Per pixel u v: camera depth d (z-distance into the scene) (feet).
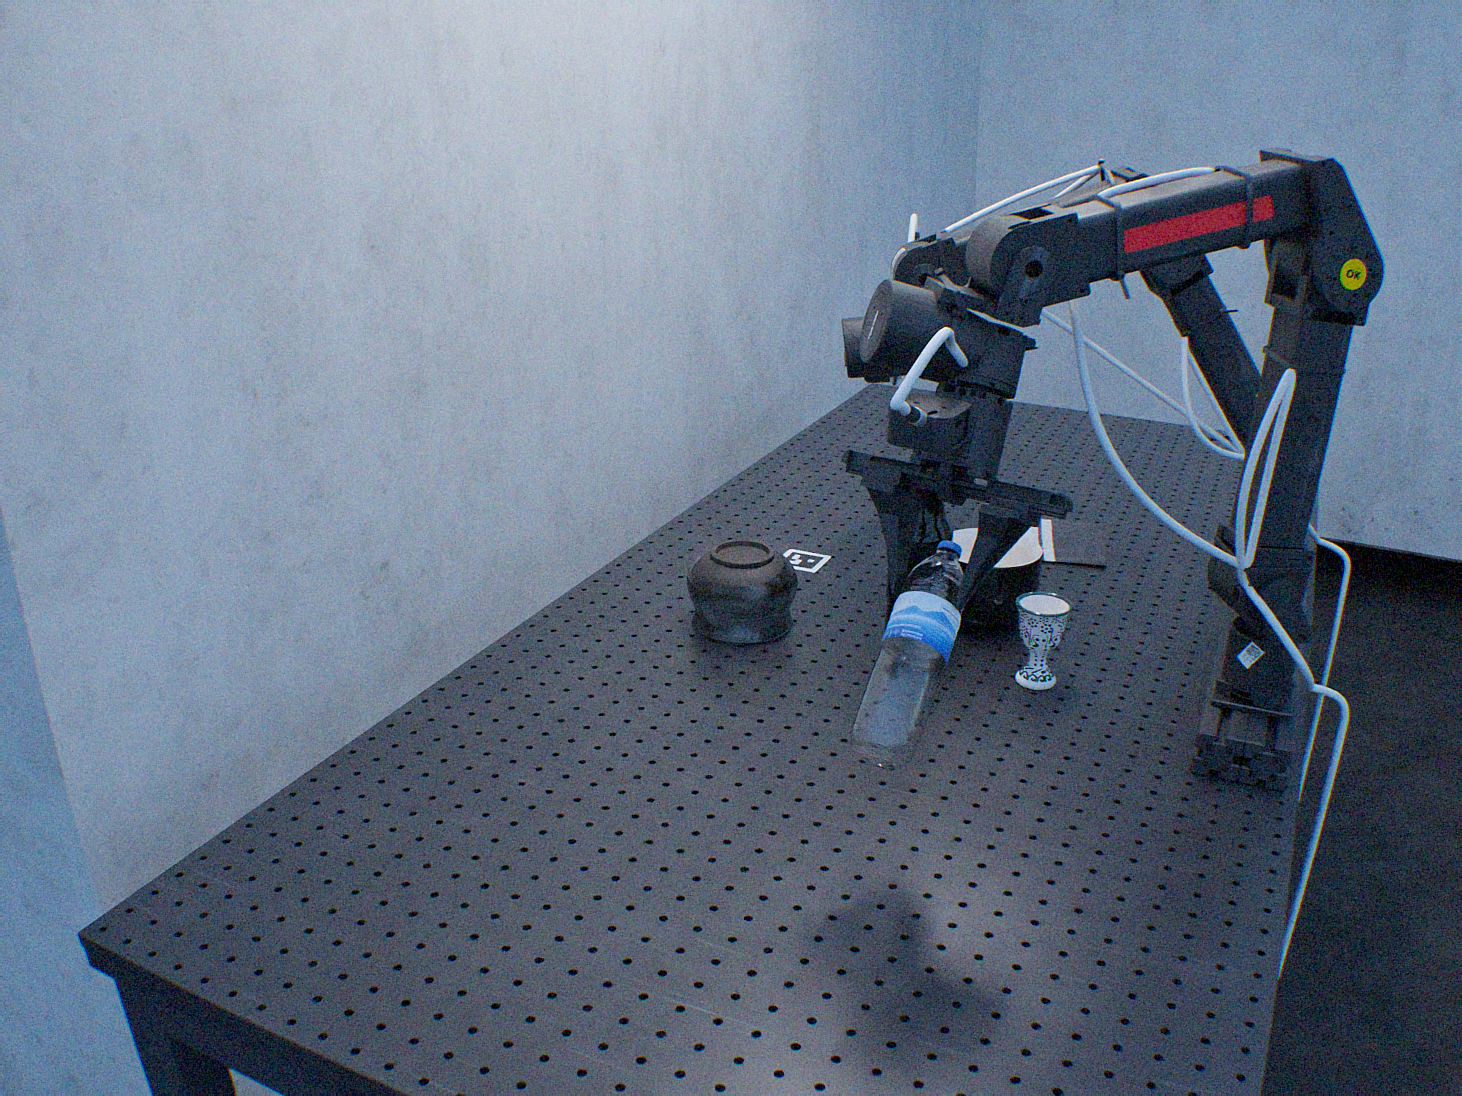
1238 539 3.030
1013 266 2.758
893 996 2.531
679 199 5.682
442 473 4.405
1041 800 3.195
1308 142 9.309
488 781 3.310
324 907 2.805
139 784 3.325
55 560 2.957
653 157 5.391
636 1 5.019
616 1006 2.516
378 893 2.859
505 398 4.685
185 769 3.482
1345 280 2.806
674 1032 2.445
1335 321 2.988
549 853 3.013
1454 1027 5.628
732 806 3.198
